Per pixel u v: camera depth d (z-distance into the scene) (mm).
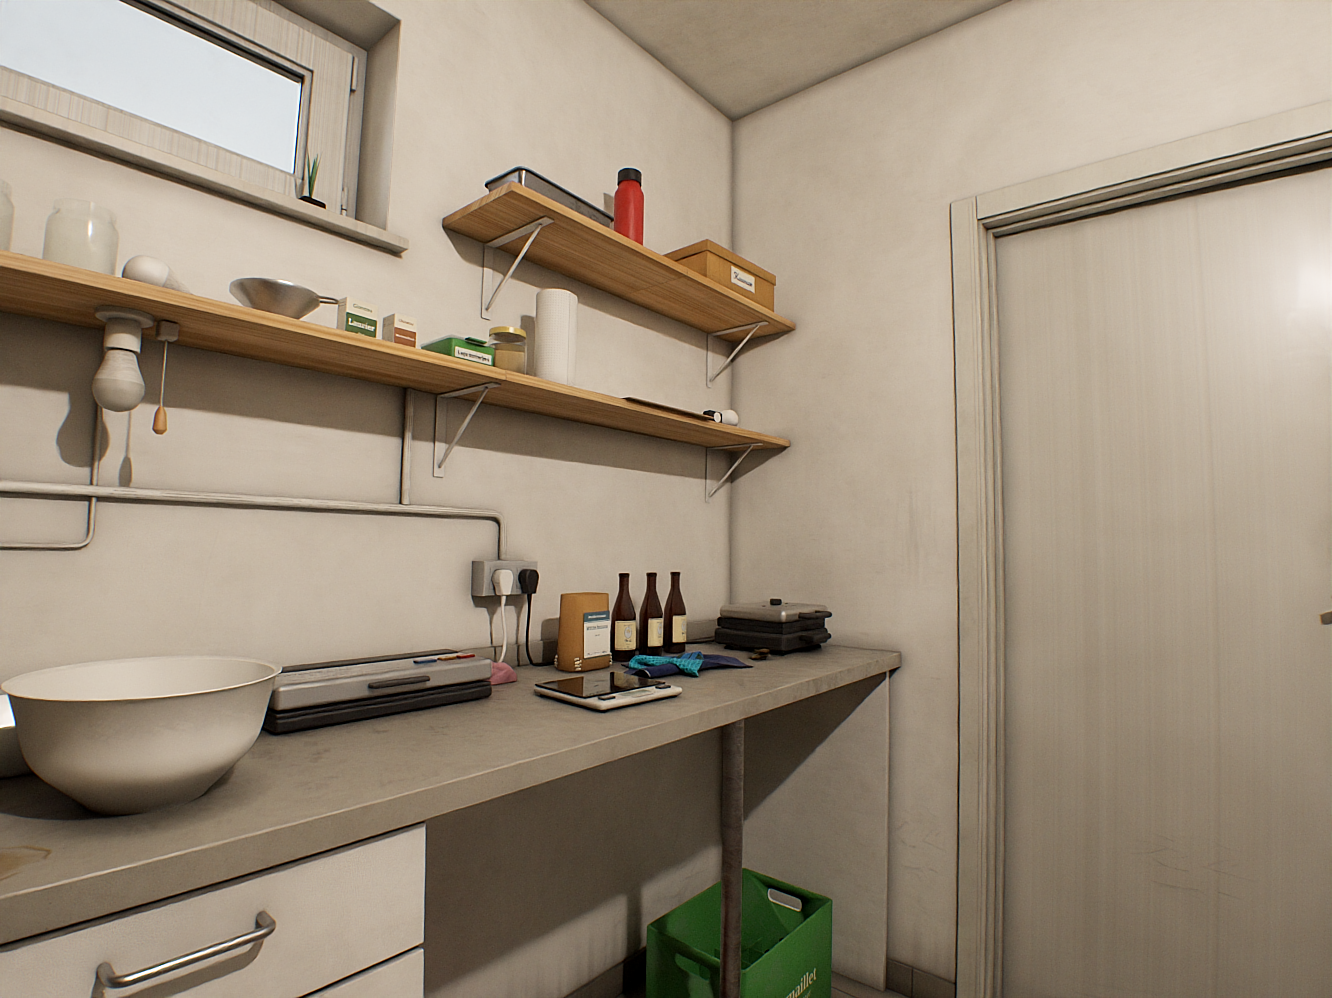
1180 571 1523
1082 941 1585
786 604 1914
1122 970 1530
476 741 950
